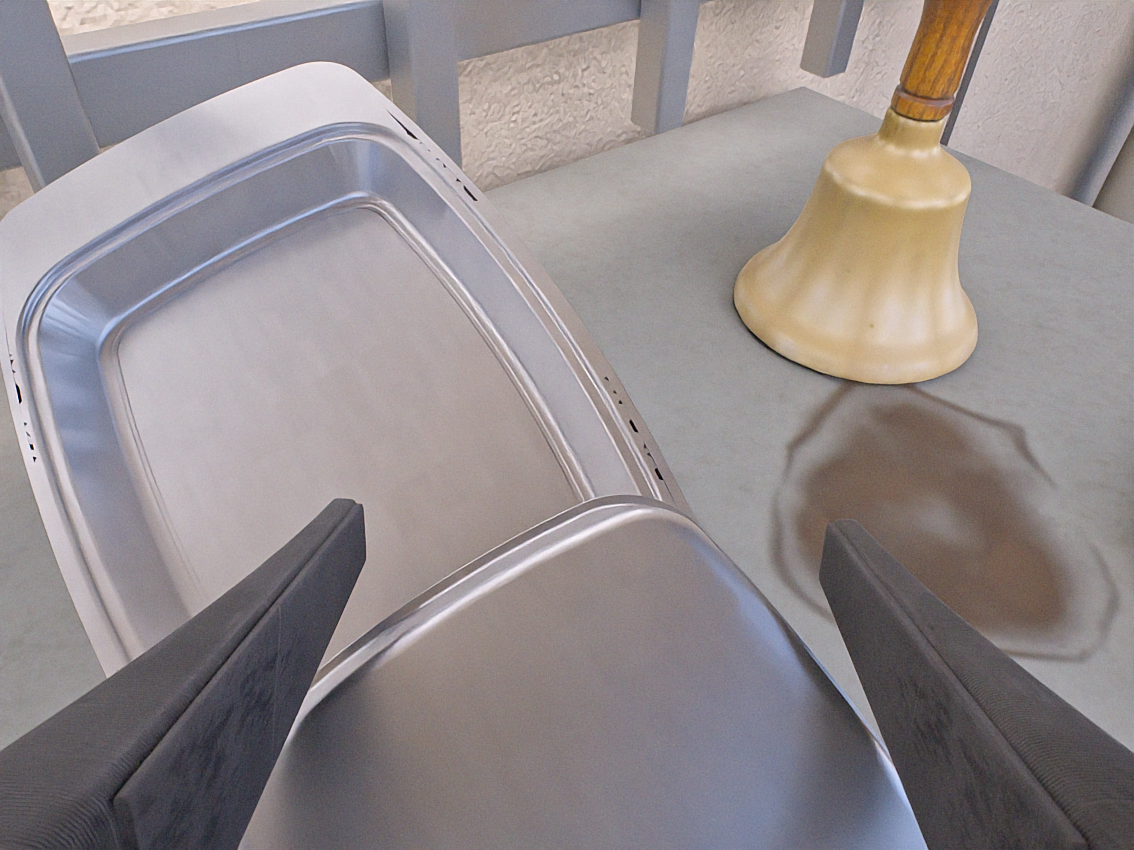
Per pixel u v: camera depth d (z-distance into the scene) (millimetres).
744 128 406
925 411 261
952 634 88
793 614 204
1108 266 327
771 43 438
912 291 261
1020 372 277
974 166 386
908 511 229
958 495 234
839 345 267
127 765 64
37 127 195
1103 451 251
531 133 370
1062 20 633
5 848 54
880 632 99
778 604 206
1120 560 221
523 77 351
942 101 240
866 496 232
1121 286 317
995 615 205
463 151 352
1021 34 604
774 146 393
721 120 412
